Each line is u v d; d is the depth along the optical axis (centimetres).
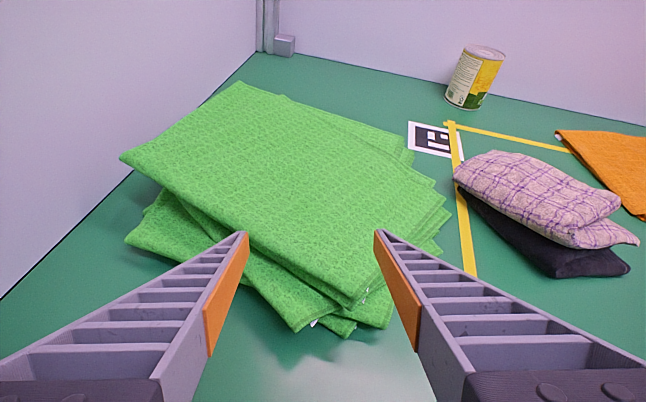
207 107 41.4
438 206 36.0
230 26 60.4
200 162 32.7
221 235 31.2
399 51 72.8
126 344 7.6
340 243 28.3
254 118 40.0
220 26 56.8
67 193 33.9
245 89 46.8
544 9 62.4
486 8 64.3
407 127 59.5
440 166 52.1
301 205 31.2
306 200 31.7
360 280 26.0
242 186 31.7
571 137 61.4
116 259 33.7
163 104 46.2
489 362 7.6
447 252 39.6
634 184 52.1
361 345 30.4
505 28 65.7
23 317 28.6
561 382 6.3
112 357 7.4
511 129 63.7
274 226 28.5
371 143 41.7
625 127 70.4
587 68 67.1
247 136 37.3
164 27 42.5
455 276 10.9
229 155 34.5
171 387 7.0
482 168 44.3
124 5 35.2
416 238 34.0
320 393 27.2
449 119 63.6
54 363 7.4
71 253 33.6
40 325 28.4
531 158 44.5
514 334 8.5
